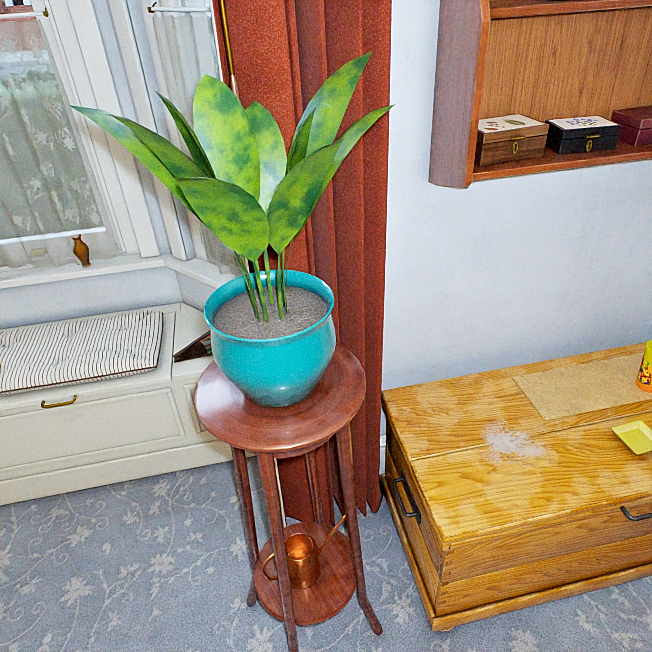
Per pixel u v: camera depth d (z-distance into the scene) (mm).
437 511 1100
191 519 1660
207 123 690
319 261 1156
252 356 742
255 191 750
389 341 1450
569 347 1620
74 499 1745
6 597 1480
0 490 1698
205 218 628
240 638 1360
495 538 1087
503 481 1154
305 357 760
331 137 694
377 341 1244
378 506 1633
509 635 1335
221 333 737
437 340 1486
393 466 1491
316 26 834
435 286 1376
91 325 1709
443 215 1259
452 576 1181
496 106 1126
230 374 780
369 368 1331
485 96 1109
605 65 1125
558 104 1153
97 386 1546
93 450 1701
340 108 692
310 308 820
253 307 794
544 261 1405
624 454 1199
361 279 1116
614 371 1427
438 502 1118
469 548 1126
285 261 1066
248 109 761
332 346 809
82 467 1718
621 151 1071
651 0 913
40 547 1604
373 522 1620
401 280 1342
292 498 1564
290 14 801
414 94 1082
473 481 1158
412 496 1323
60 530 1650
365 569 1497
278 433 797
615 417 1295
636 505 1135
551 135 1092
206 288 1764
